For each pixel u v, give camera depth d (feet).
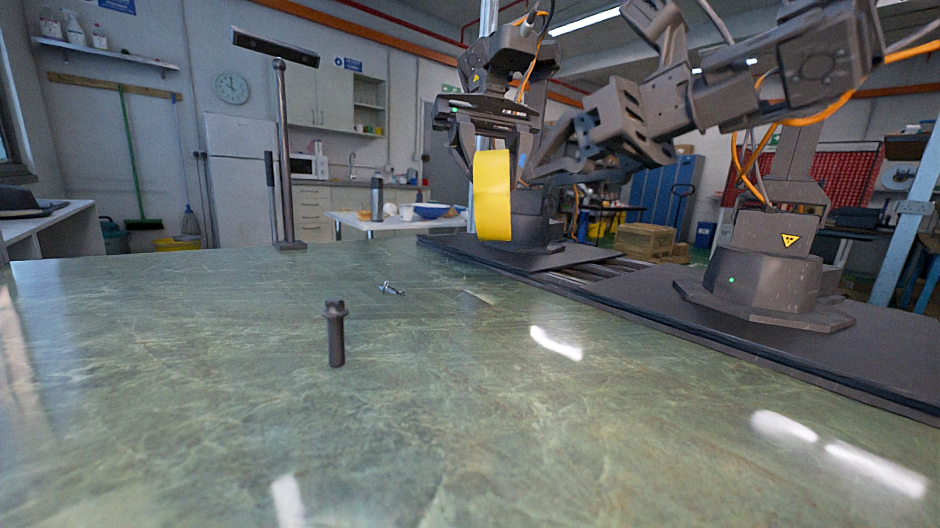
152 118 10.521
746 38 13.504
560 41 17.221
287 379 1.033
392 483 0.710
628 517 0.672
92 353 1.097
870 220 8.611
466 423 0.900
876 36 0.717
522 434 0.874
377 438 0.828
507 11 14.559
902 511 0.728
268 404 0.919
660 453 0.843
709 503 0.715
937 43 0.751
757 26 13.033
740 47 0.783
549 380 1.124
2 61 7.397
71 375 0.982
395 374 1.098
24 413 0.830
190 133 11.152
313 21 12.523
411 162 16.384
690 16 13.929
